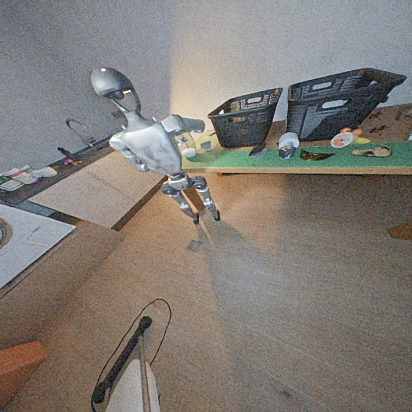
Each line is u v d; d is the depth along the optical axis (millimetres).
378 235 950
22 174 942
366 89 514
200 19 789
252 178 1737
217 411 601
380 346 625
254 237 1152
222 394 630
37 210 1338
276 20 719
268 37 776
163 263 1172
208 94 1126
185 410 622
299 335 705
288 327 734
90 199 1242
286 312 778
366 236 963
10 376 748
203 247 1194
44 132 1279
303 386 597
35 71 1167
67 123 1313
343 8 638
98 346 863
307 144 760
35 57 1153
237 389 630
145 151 588
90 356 837
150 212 1717
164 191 895
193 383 672
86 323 974
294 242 1047
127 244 1422
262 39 789
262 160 746
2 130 1083
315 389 585
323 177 1466
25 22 1048
